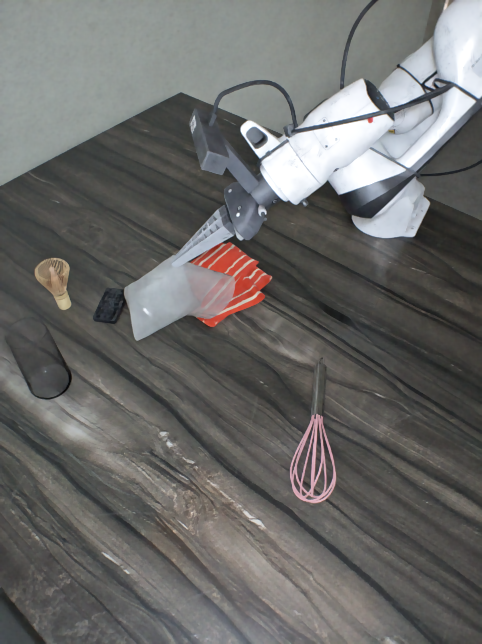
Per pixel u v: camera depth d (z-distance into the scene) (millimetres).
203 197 1326
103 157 1449
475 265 1165
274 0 1911
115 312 1068
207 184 1363
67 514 796
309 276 1140
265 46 2009
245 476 839
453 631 690
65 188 1353
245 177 704
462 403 928
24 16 1232
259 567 747
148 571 743
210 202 1313
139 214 1281
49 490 821
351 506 806
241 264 1142
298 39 2153
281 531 781
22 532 777
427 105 935
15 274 1143
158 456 861
